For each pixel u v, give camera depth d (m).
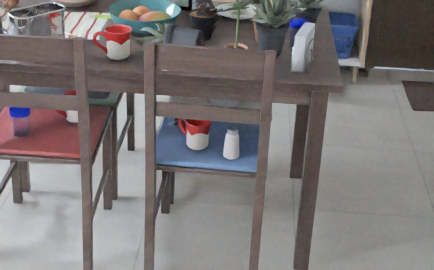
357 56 4.629
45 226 3.189
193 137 2.824
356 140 3.983
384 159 3.817
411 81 4.676
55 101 2.637
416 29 4.736
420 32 4.744
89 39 2.906
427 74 4.806
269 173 3.649
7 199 3.355
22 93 2.636
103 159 3.214
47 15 2.691
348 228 3.273
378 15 4.702
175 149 2.849
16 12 2.710
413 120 4.221
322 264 3.044
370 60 4.827
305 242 2.949
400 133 4.074
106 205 3.308
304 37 2.652
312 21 2.967
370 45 4.786
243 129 3.014
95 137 2.904
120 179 3.546
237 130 2.764
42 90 3.244
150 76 2.554
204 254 3.068
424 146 3.958
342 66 4.859
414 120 4.222
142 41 2.910
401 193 3.541
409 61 4.826
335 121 4.166
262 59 2.494
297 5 2.985
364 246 3.162
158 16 2.926
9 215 3.248
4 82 2.767
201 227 3.233
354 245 3.166
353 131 4.071
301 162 3.578
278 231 3.231
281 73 2.697
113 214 3.289
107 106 3.141
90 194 2.804
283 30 2.765
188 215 3.308
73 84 2.753
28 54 2.549
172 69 2.544
